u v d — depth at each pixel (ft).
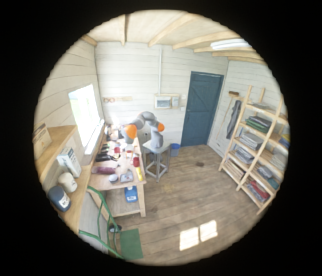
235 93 7.567
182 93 8.125
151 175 7.353
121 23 2.355
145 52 6.217
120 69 6.321
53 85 2.111
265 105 5.349
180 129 9.670
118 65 6.184
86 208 3.187
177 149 9.301
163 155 9.794
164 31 3.466
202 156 9.903
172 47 6.436
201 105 9.250
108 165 4.432
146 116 4.693
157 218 5.361
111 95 6.902
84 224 2.771
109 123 7.744
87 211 3.205
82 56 3.813
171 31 3.056
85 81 4.269
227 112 8.759
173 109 8.562
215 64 7.648
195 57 7.076
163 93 7.755
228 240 4.308
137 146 5.689
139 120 4.236
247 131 7.129
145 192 6.646
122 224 4.985
